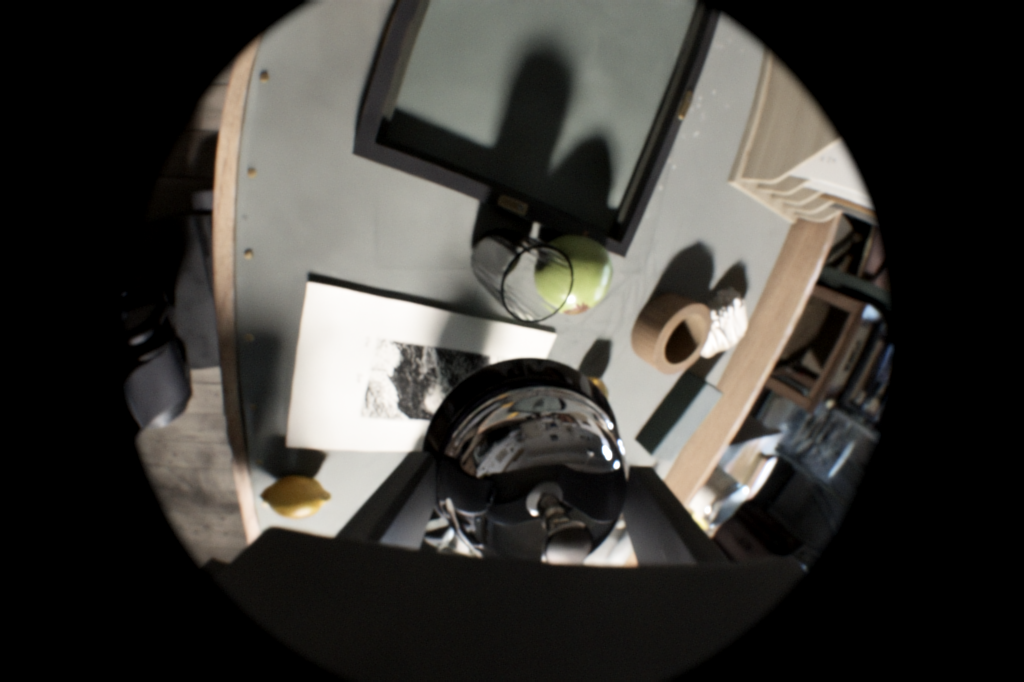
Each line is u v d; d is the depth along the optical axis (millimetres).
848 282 1610
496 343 397
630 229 375
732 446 805
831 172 337
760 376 564
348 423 368
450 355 382
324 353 325
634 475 105
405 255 317
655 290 461
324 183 266
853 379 1734
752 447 871
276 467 358
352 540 51
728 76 360
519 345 410
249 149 234
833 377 1642
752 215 476
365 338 335
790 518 4317
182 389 537
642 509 95
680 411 548
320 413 351
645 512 93
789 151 358
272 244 270
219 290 267
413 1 214
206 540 1342
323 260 291
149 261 746
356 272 307
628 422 571
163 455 1113
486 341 391
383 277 318
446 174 280
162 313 531
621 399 536
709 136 387
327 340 321
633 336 475
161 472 1132
